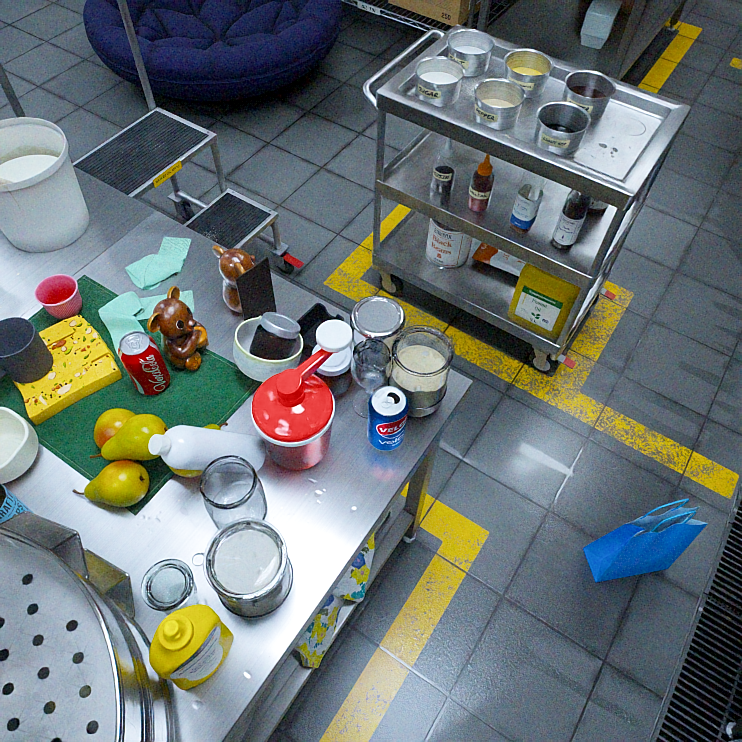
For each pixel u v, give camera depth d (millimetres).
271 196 2600
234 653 873
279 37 2680
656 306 2312
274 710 1347
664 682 1596
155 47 2616
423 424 1087
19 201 1172
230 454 940
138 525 973
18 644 736
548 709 1556
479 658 1619
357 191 2630
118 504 946
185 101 2964
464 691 1575
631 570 1710
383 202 2595
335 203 2585
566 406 2058
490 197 1899
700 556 1784
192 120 2881
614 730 1533
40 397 1062
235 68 2604
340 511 994
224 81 2629
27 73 3068
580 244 1795
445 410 1104
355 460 1045
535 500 1869
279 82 2747
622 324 2259
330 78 3101
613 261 2117
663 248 2484
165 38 3027
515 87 1627
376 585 1718
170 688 846
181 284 1254
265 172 2685
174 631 708
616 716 1550
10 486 1004
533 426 2012
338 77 3108
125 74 2691
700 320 2279
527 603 1700
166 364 1140
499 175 1958
